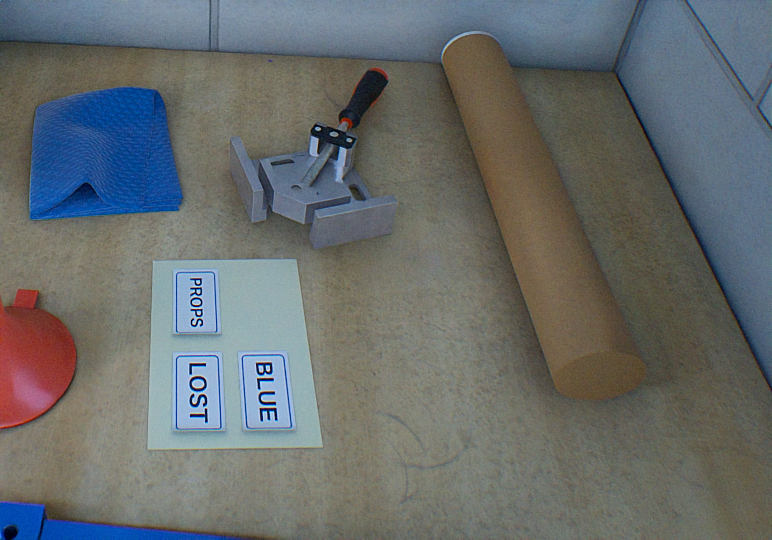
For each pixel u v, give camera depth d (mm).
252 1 836
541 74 836
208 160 743
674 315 612
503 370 578
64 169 702
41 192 699
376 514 503
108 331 605
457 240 669
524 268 603
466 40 793
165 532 479
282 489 515
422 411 555
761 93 603
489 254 658
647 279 638
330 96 811
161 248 665
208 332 600
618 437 540
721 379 572
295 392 566
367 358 586
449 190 712
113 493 514
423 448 535
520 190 643
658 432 542
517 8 812
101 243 669
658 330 603
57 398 560
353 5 828
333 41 856
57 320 607
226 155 748
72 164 701
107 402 562
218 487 517
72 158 707
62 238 674
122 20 865
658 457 530
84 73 842
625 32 817
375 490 515
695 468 524
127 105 780
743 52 627
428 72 840
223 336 600
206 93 816
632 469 524
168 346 594
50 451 535
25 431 546
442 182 720
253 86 824
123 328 607
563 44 832
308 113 792
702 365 580
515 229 626
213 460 530
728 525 497
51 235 676
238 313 615
